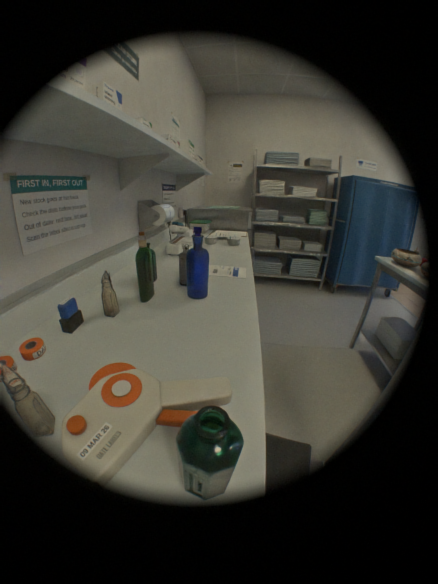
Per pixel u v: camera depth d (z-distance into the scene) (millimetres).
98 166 722
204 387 308
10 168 388
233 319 547
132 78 815
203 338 474
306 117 2289
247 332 493
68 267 630
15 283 444
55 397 299
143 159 814
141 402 275
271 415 1072
